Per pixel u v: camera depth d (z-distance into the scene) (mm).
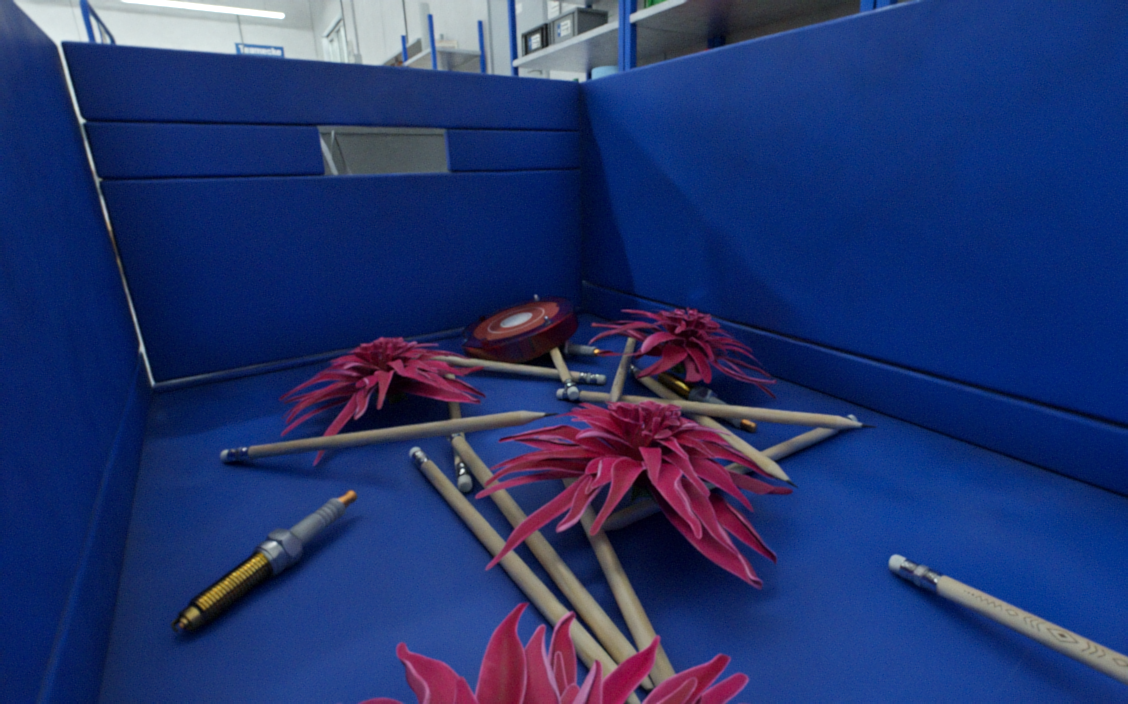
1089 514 239
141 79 349
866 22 303
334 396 320
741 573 181
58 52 327
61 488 170
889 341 325
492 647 133
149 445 319
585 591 191
